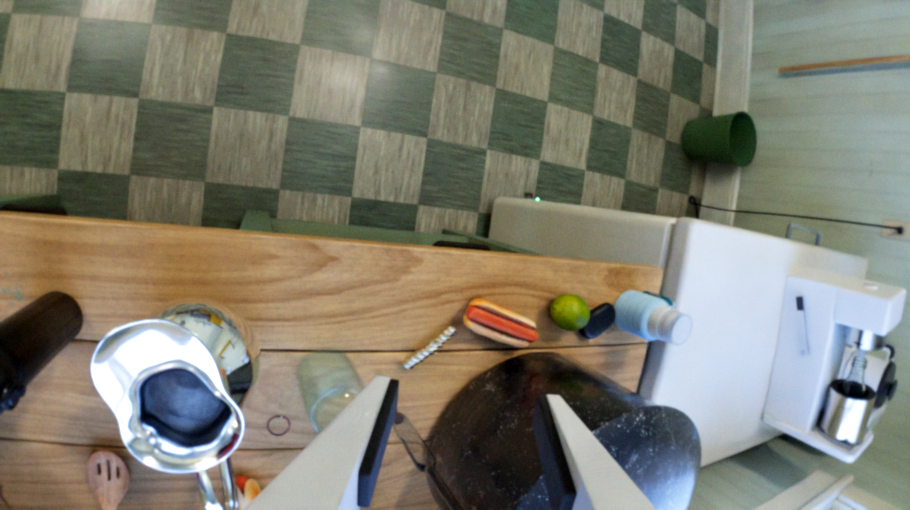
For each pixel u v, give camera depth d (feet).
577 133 5.663
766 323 3.319
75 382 1.481
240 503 1.721
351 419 0.244
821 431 3.100
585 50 5.506
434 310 2.062
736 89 6.279
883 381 3.338
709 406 3.163
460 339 2.143
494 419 1.863
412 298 2.009
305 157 4.421
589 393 1.805
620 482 0.204
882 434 3.987
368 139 4.642
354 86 4.481
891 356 3.417
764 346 3.377
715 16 6.434
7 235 1.297
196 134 3.956
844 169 4.759
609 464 0.220
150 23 3.567
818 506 2.994
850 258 3.983
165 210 3.958
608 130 5.859
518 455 1.633
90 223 1.432
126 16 3.457
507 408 1.873
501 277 2.173
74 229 1.409
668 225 2.910
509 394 1.946
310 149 4.426
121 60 3.528
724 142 5.690
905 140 3.986
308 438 1.924
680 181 6.599
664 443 1.625
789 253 3.306
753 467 3.920
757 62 5.949
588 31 5.478
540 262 2.249
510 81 5.164
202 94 3.908
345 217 4.693
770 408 3.537
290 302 1.798
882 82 4.201
